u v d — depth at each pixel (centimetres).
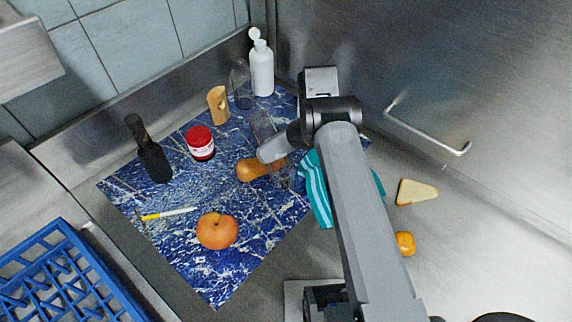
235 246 71.6
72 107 72.1
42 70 21.2
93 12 65.1
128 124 65.2
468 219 76.1
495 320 61.6
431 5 60.7
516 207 76.7
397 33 68.7
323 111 38.8
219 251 70.9
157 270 68.3
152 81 81.8
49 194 76.5
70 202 78.2
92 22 66.0
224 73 100.6
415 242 72.5
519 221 75.9
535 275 68.2
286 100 100.9
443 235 73.6
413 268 68.9
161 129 92.8
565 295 65.8
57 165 74.2
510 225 75.3
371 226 29.0
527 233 74.1
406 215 76.6
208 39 91.4
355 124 39.2
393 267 26.4
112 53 72.5
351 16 73.7
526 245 72.3
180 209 76.0
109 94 77.2
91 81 72.2
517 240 73.0
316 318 45.9
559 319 63.1
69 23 62.9
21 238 72.6
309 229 74.3
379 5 67.6
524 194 72.0
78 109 73.3
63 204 77.9
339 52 82.4
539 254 71.0
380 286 25.3
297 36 88.9
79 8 62.9
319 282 65.9
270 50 92.5
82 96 72.5
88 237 72.8
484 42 58.6
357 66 81.3
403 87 76.0
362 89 84.8
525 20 52.6
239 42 98.4
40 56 20.2
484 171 75.3
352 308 27.3
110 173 83.5
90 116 74.0
